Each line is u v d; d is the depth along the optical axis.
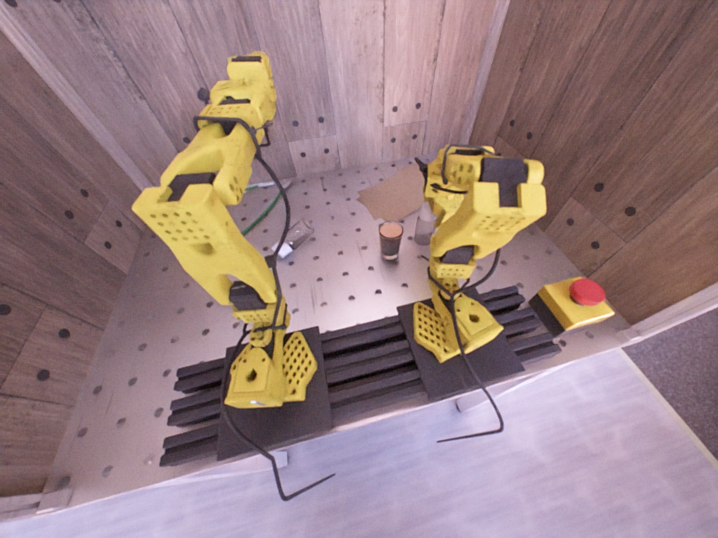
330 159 0.662
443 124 0.662
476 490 0.927
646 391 1.099
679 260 0.323
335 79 0.527
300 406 0.313
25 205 0.347
